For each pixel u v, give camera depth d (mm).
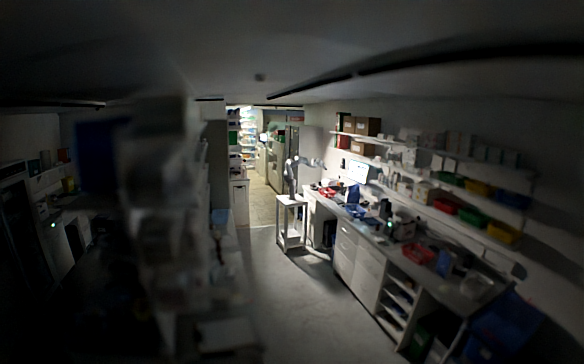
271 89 2617
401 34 672
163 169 771
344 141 3717
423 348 1638
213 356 978
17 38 346
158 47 818
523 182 1278
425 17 506
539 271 1094
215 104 3843
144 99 749
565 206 940
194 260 874
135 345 947
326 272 3230
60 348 1368
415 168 2200
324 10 567
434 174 2167
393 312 1995
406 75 1323
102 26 505
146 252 811
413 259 1834
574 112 810
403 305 1857
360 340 2047
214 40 830
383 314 2191
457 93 1631
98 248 3290
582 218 807
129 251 1025
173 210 1061
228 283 1587
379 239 2207
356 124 3165
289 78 1826
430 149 1974
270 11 585
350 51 966
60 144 3111
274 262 3458
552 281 973
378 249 2127
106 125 830
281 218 5029
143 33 636
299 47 957
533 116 1144
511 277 1326
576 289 770
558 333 810
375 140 2914
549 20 271
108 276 1451
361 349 1934
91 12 402
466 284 1456
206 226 1709
